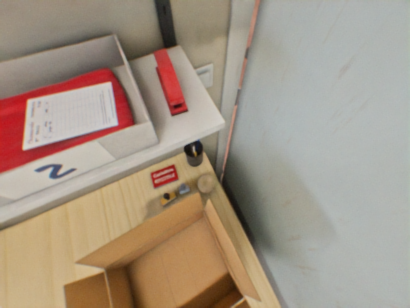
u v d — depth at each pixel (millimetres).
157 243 632
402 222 339
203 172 793
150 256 654
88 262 454
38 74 373
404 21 251
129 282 624
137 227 455
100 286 490
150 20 408
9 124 343
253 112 683
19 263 665
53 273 649
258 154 763
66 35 369
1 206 293
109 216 723
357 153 368
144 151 332
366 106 325
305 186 549
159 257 652
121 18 384
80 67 393
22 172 256
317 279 683
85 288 453
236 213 1555
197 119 361
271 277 1229
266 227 983
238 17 480
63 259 666
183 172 795
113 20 381
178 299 602
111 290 511
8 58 362
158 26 424
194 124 356
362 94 324
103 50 385
